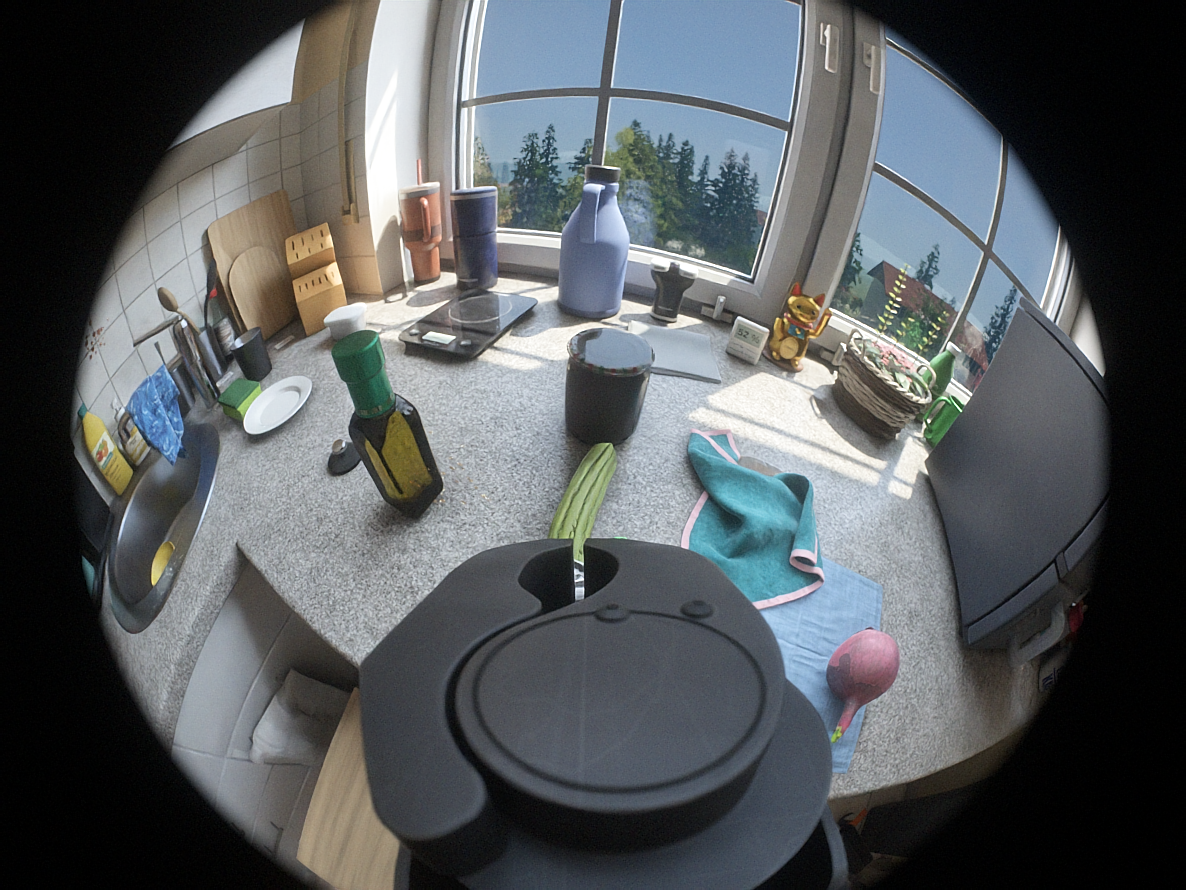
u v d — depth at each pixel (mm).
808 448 433
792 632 259
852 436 467
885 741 161
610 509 343
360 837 123
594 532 324
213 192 237
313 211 543
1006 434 219
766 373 555
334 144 397
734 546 307
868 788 128
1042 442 141
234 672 222
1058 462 107
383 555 281
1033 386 159
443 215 685
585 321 607
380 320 586
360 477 336
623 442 407
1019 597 131
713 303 660
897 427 442
